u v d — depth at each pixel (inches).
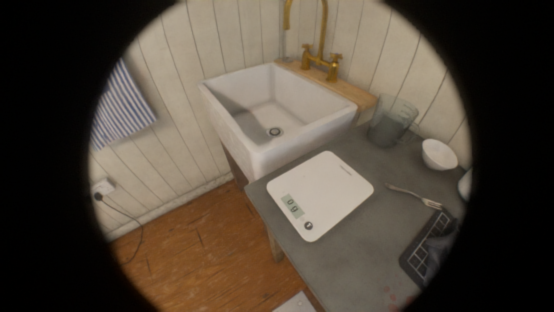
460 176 17.13
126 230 43.06
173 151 38.60
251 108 39.66
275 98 40.56
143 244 42.04
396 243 12.79
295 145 20.21
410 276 10.90
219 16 26.54
